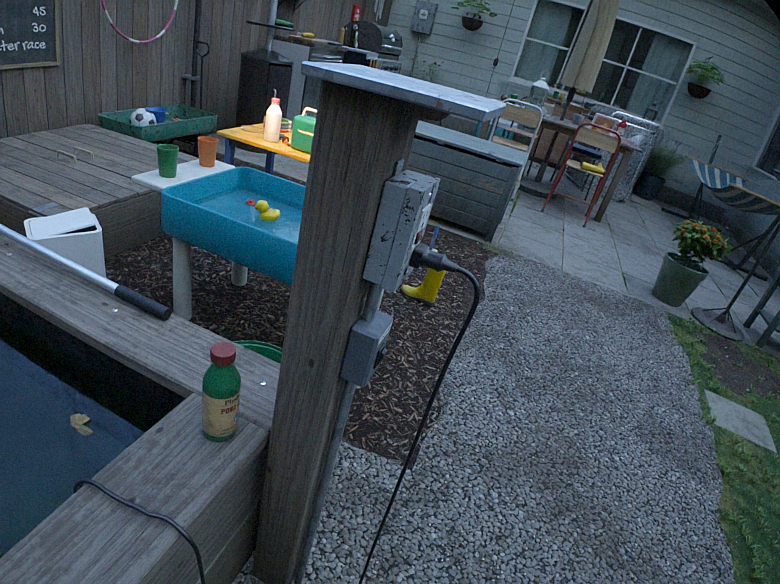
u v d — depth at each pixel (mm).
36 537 503
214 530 723
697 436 1714
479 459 1407
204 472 636
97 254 1452
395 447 1381
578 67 3857
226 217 1332
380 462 1322
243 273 1941
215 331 1680
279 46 3939
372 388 1588
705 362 2267
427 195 474
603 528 1263
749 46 4723
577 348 2106
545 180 5259
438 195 3050
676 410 1839
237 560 920
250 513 880
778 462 1665
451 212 3066
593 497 1357
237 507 788
